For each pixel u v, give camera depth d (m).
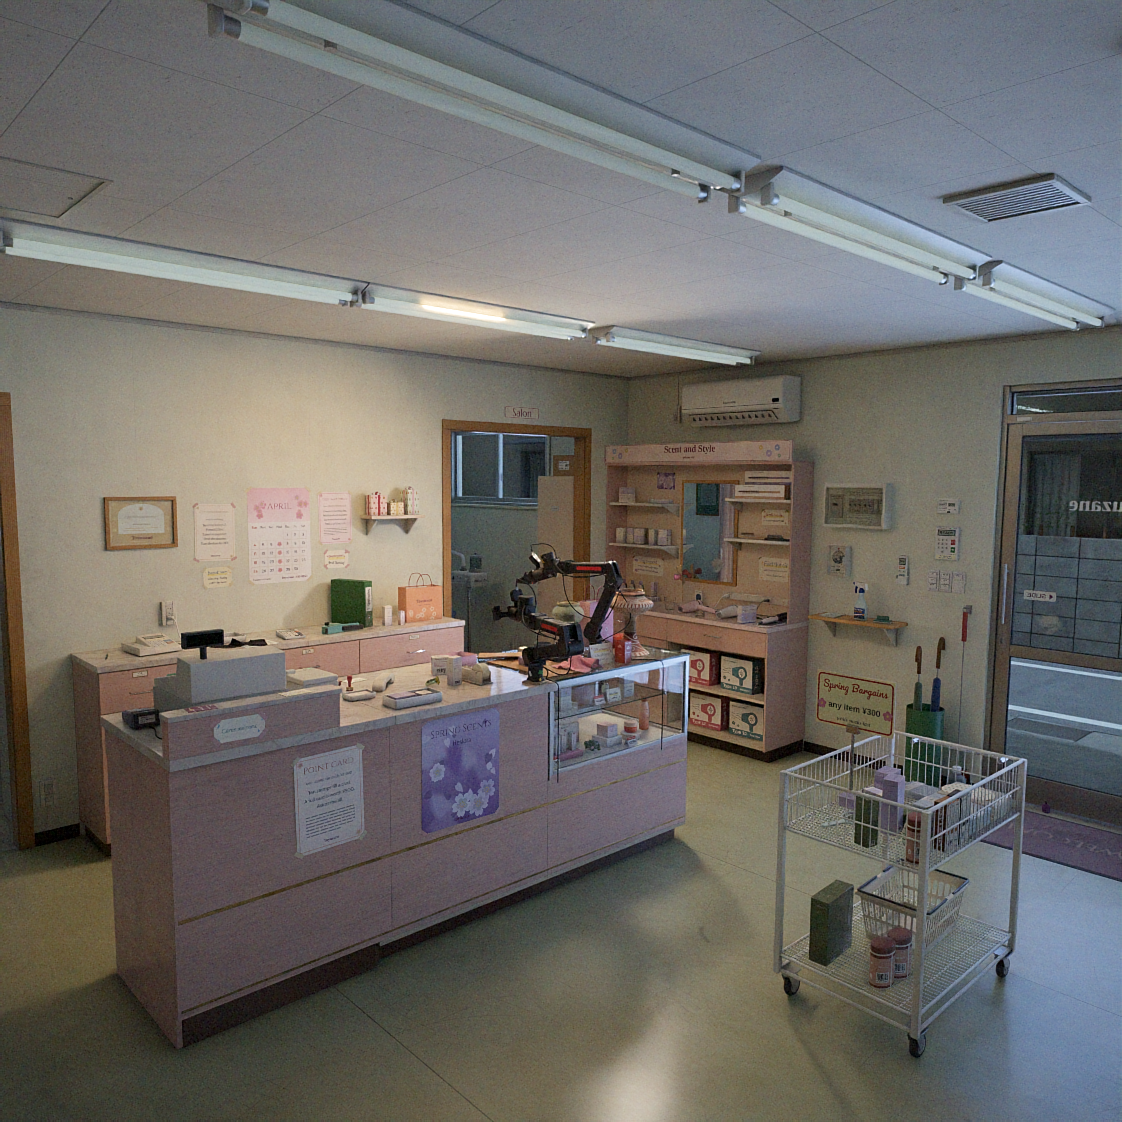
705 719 5.942
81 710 4.177
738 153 2.055
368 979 3.108
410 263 3.184
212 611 4.686
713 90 1.753
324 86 1.747
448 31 1.503
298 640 4.606
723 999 3.003
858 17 1.473
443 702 3.274
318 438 5.018
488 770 3.449
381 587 5.373
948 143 2.019
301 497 4.974
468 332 4.681
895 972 2.828
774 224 2.415
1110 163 2.138
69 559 4.204
